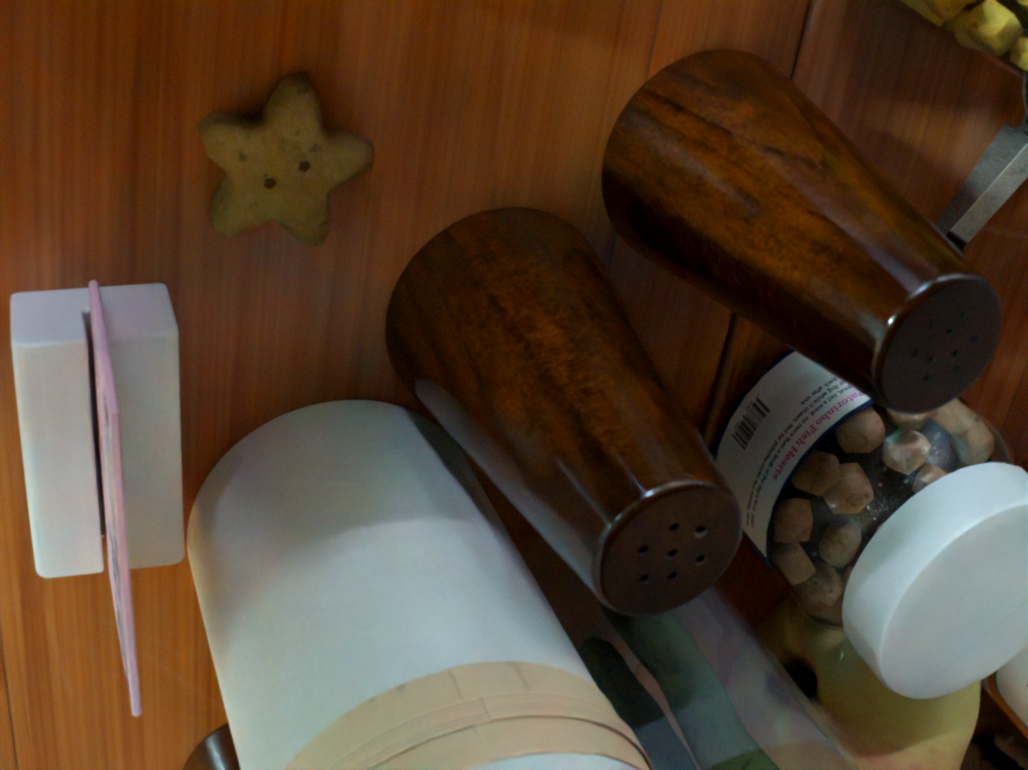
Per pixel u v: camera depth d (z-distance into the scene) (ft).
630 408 0.768
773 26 0.946
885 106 1.023
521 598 0.827
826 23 0.961
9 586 0.962
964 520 0.903
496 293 0.867
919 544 0.914
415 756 0.680
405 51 0.854
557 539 0.765
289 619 0.802
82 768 1.088
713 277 0.861
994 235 1.146
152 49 0.791
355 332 0.956
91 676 1.037
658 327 1.058
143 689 1.065
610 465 0.738
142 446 0.850
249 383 0.946
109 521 0.813
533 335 0.828
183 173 0.842
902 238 0.742
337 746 0.707
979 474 0.943
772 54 0.958
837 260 0.754
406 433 0.962
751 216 0.813
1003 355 1.239
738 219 0.822
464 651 0.748
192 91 0.815
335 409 0.967
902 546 0.928
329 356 0.959
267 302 0.917
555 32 0.886
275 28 0.813
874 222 0.757
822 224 0.772
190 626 1.047
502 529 0.929
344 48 0.837
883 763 1.103
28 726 1.041
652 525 0.727
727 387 1.123
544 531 0.783
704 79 0.901
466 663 0.739
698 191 0.855
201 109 0.824
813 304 0.765
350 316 0.948
